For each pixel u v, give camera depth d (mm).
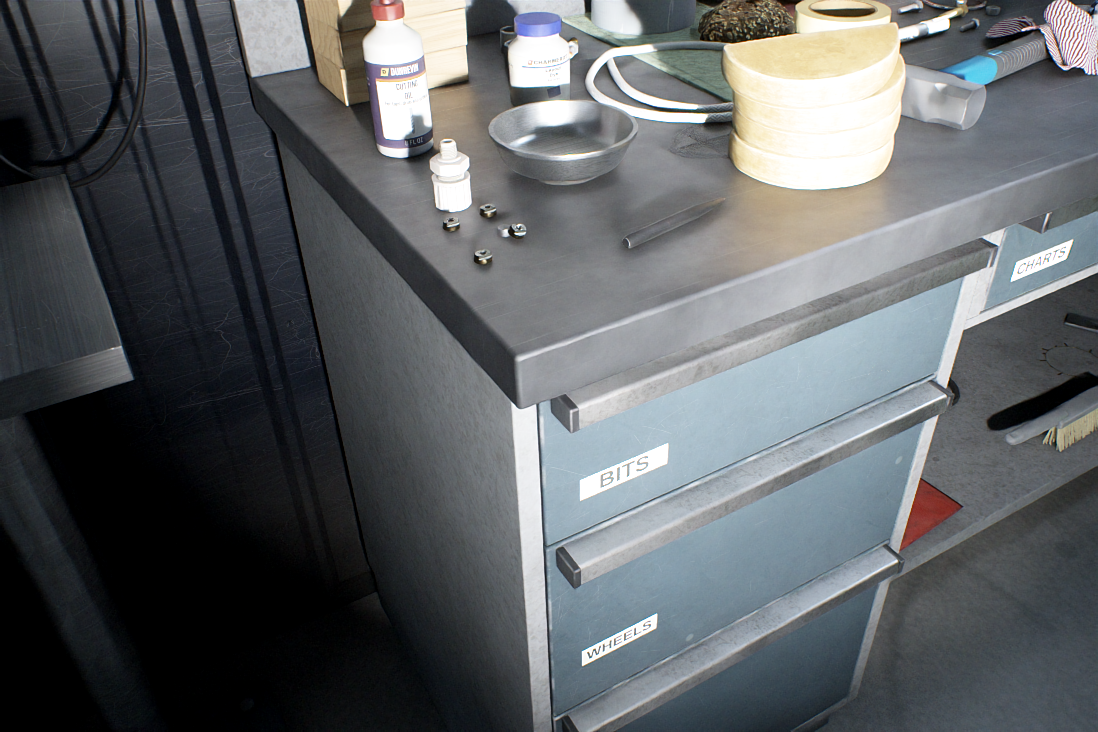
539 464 692
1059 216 828
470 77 998
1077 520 1660
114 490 1217
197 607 1411
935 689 1387
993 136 831
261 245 1161
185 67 995
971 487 1461
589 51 1061
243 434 1292
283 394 1269
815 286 686
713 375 689
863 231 691
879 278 761
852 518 986
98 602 990
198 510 1316
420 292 704
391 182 783
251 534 1391
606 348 606
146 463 1237
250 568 1425
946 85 838
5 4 896
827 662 1152
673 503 786
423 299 703
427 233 706
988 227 765
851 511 976
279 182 1131
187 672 1441
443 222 705
